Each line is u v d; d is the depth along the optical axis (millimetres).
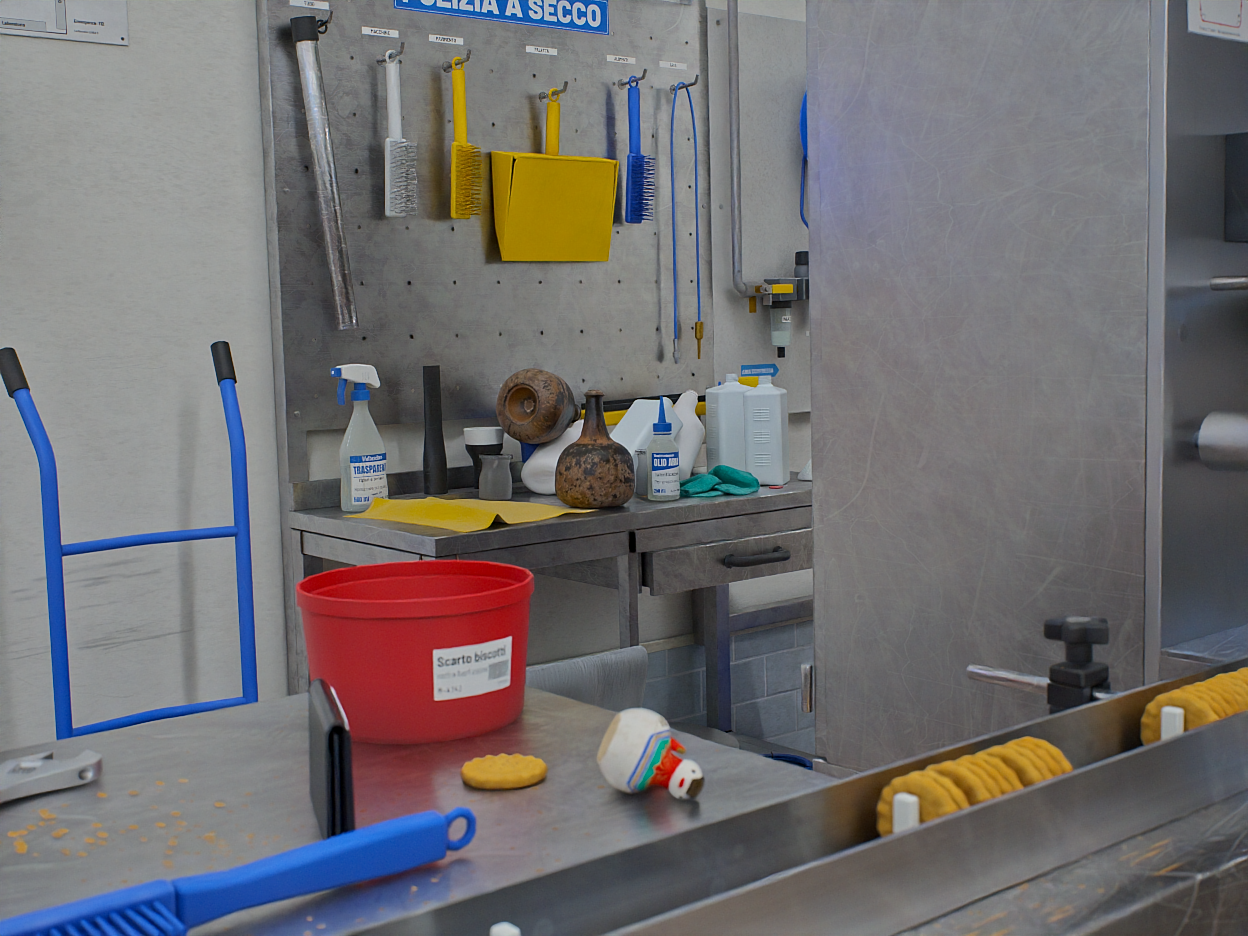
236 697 2439
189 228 2569
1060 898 725
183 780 949
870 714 1508
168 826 864
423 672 1013
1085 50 1258
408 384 2806
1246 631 1306
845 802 768
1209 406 1275
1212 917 760
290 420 2659
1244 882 778
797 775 930
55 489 2221
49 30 2401
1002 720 1381
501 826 850
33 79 2392
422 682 1014
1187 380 1251
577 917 662
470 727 1033
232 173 2611
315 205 2664
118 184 2488
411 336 2855
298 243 2648
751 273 3339
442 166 2823
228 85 2597
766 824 732
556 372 3019
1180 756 831
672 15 3152
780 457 2857
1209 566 1291
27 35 2380
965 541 1398
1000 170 1334
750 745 3220
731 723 3439
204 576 2624
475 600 1017
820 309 1522
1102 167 1255
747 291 3257
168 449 2569
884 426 1463
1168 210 1218
